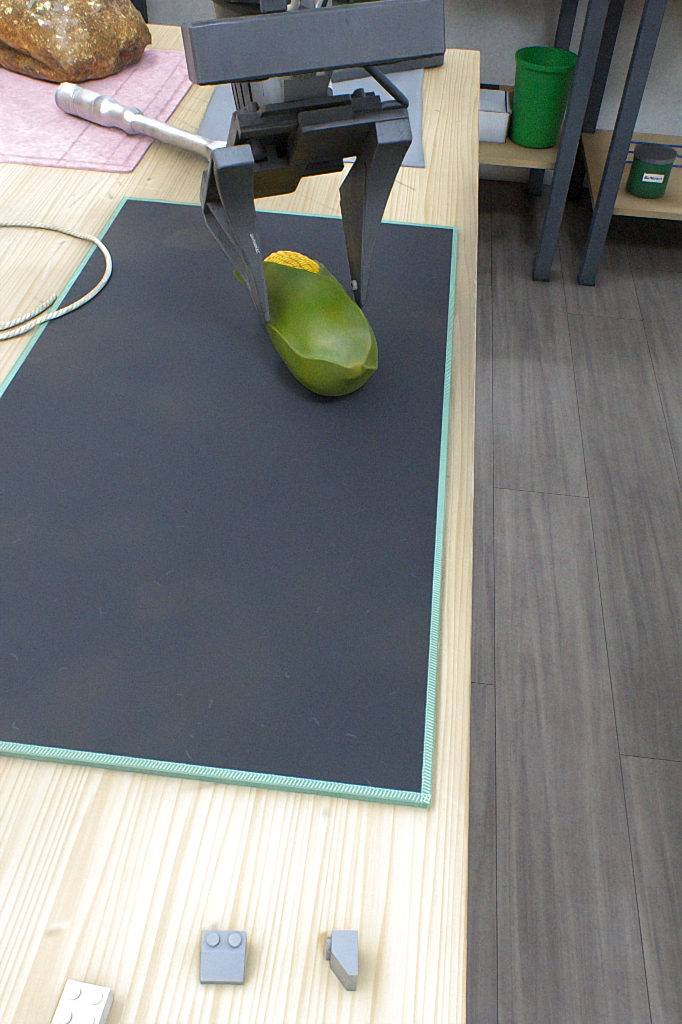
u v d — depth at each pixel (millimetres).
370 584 474
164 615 454
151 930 348
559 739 1417
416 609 463
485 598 1618
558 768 1380
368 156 514
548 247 2361
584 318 2303
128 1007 329
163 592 464
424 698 425
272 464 539
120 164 829
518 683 1490
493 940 1194
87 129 882
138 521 500
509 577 1657
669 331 2276
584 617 1596
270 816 384
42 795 386
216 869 366
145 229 739
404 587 473
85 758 395
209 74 424
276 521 504
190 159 848
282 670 433
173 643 441
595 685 1493
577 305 2347
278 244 730
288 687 426
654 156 2295
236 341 629
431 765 400
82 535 491
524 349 2192
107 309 652
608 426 1989
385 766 398
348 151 529
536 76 2175
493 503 1797
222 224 551
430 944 349
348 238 583
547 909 1226
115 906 354
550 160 2258
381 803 390
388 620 457
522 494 1819
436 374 611
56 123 889
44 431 552
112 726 407
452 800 392
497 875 1257
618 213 2319
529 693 1476
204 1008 330
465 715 424
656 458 1918
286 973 339
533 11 2542
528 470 1873
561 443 1940
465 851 377
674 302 2378
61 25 924
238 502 514
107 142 862
